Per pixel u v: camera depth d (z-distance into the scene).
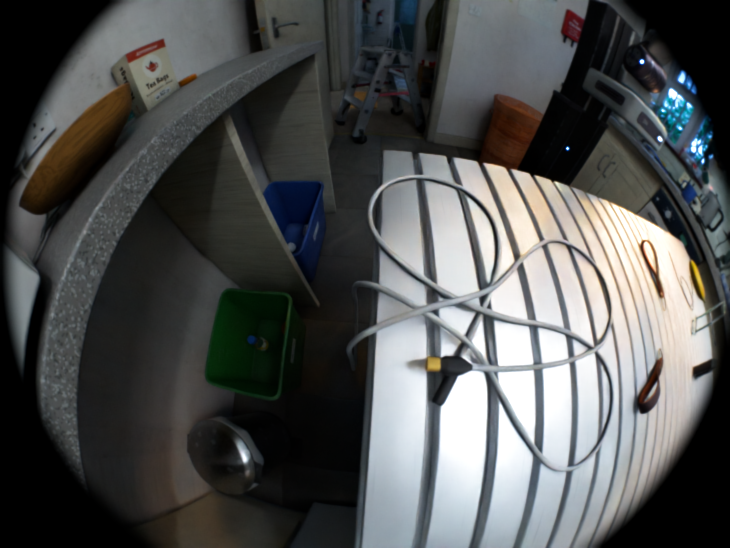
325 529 0.327
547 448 0.095
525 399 0.121
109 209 0.086
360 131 1.592
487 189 0.234
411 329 0.154
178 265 0.504
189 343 0.532
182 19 0.195
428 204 0.216
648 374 0.098
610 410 0.094
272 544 0.213
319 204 0.964
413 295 0.167
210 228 0.481
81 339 0.054
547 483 0.075
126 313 0.301
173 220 0.448
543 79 0.966
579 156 0.474
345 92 1.573
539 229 0.207
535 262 0.183
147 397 0.308
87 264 0.068
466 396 0.127
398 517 0.079
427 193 0.225
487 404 0.124
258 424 0.553
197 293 0.594
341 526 0.354
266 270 0.673
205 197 0.383
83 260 0.064
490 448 0.110
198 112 0.162
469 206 0.217
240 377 0.713
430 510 0.082
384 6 2.484
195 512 0.211
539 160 0.548
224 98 0.196
